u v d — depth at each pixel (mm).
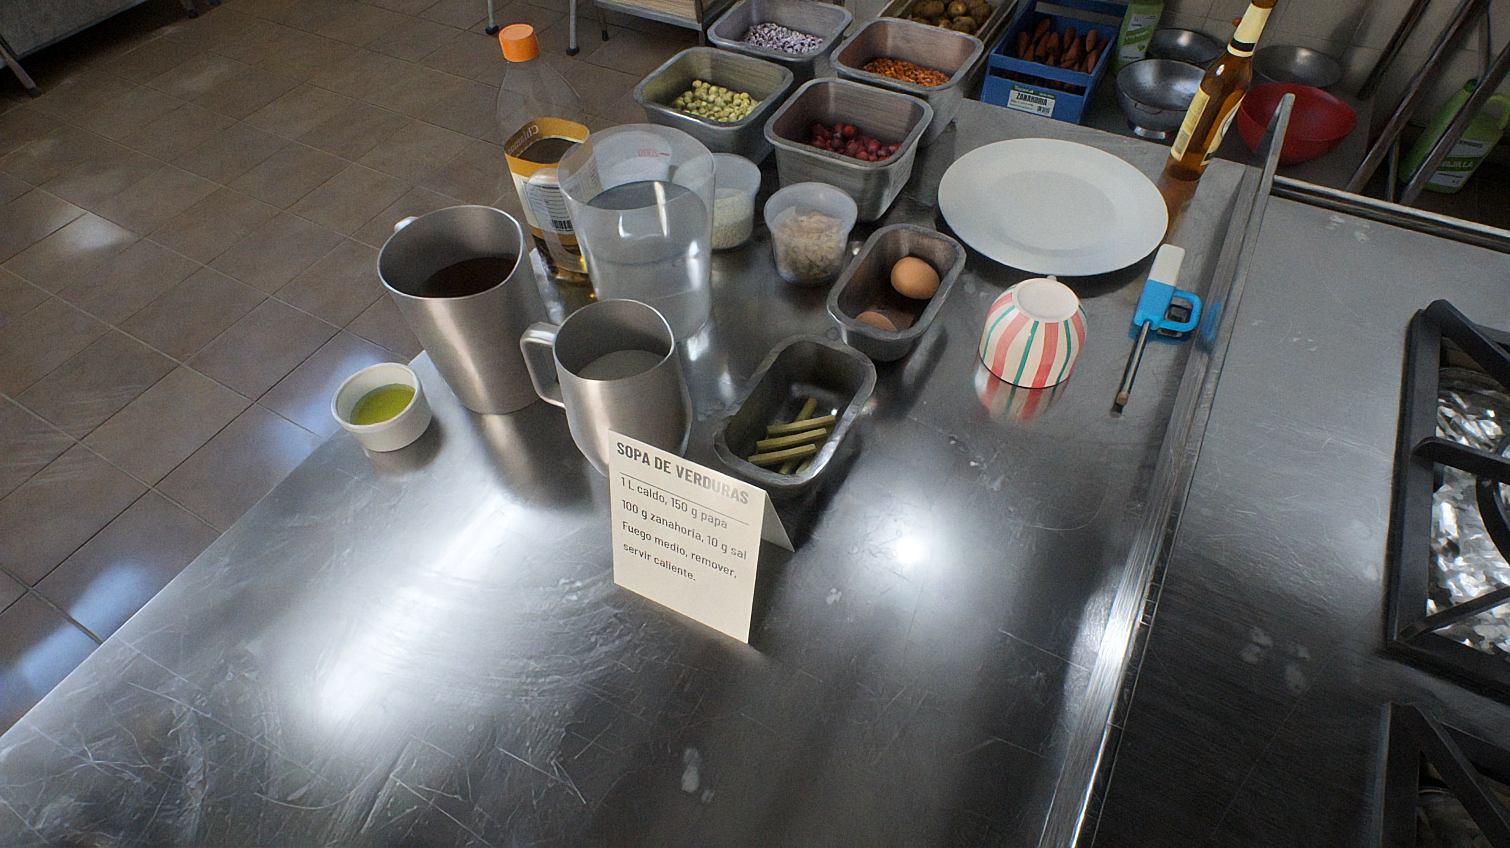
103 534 1804
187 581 701
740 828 561
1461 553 720
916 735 596
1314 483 719
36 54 3285
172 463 1924
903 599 664
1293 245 919
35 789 596
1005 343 777
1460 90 2225
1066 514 709
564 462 766
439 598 681
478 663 644
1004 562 682
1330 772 569
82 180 2697
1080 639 637
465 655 648
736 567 598
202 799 587
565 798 578
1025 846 547
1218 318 726
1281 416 767
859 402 714
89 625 1665
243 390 2064
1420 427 738
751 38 1152
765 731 602
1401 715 575
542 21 3293
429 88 2990
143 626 676
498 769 592
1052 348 760
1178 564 674
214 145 2801
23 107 3018
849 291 826
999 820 558
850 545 698
